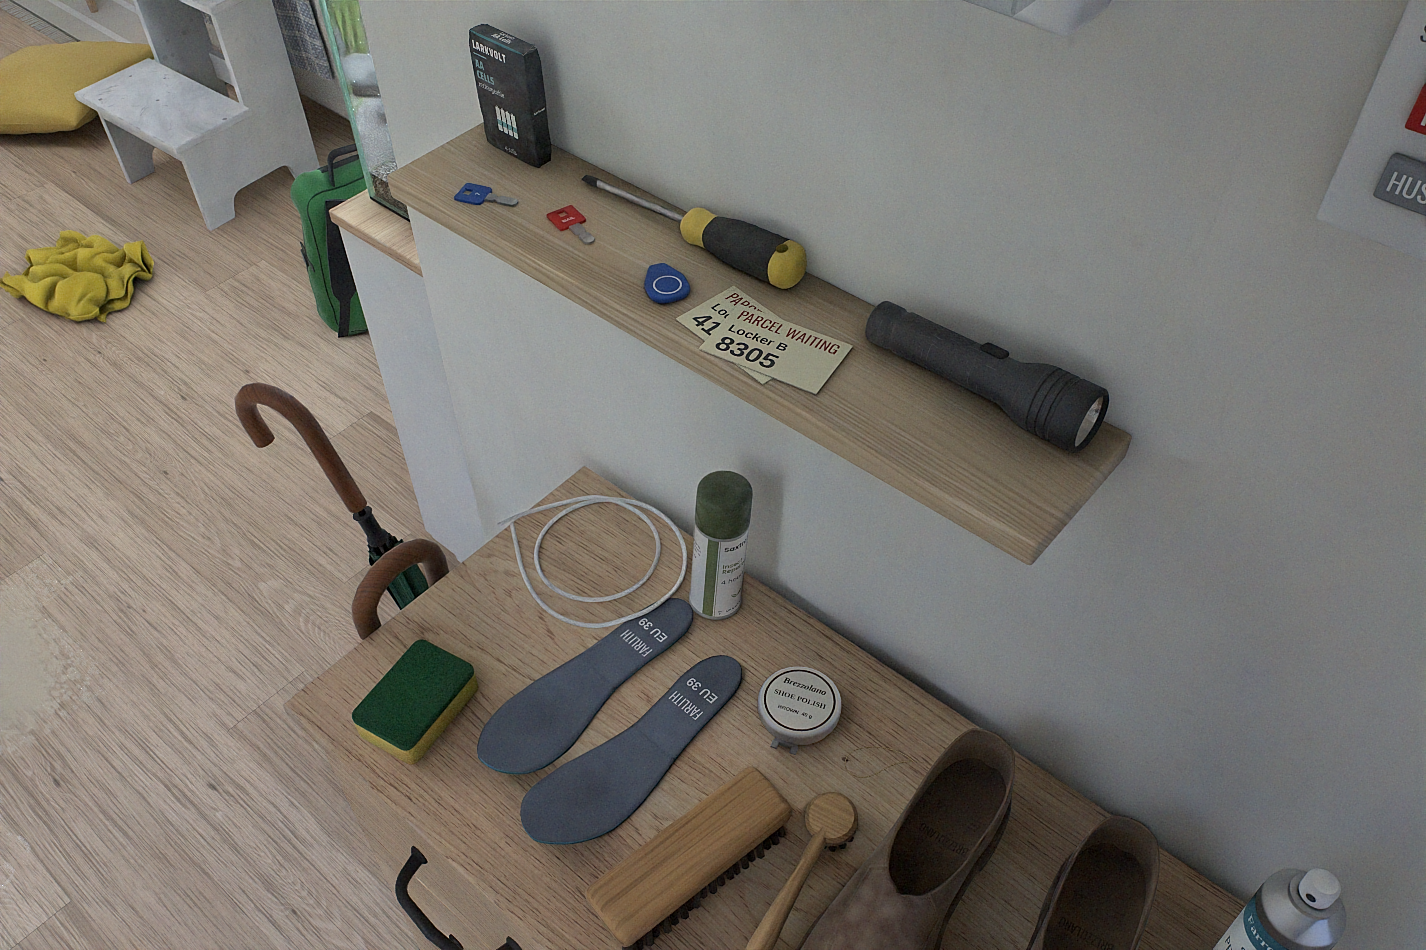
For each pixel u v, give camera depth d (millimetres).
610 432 1225
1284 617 770
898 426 773
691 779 1015
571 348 1180
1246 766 875
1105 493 813
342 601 2145
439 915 1232
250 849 1829
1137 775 967
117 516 2288
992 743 956
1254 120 599
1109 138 658
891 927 865
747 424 1051
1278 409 685
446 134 1108
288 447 2406
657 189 947
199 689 2024
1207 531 772
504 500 1509
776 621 1124
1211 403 713
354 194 2389
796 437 1014
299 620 2118
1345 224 586
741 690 1073
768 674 1084
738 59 809
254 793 1893
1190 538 785
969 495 733
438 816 995
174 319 2681
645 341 860
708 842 930
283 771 1918
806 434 795
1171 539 797
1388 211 569
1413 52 523
